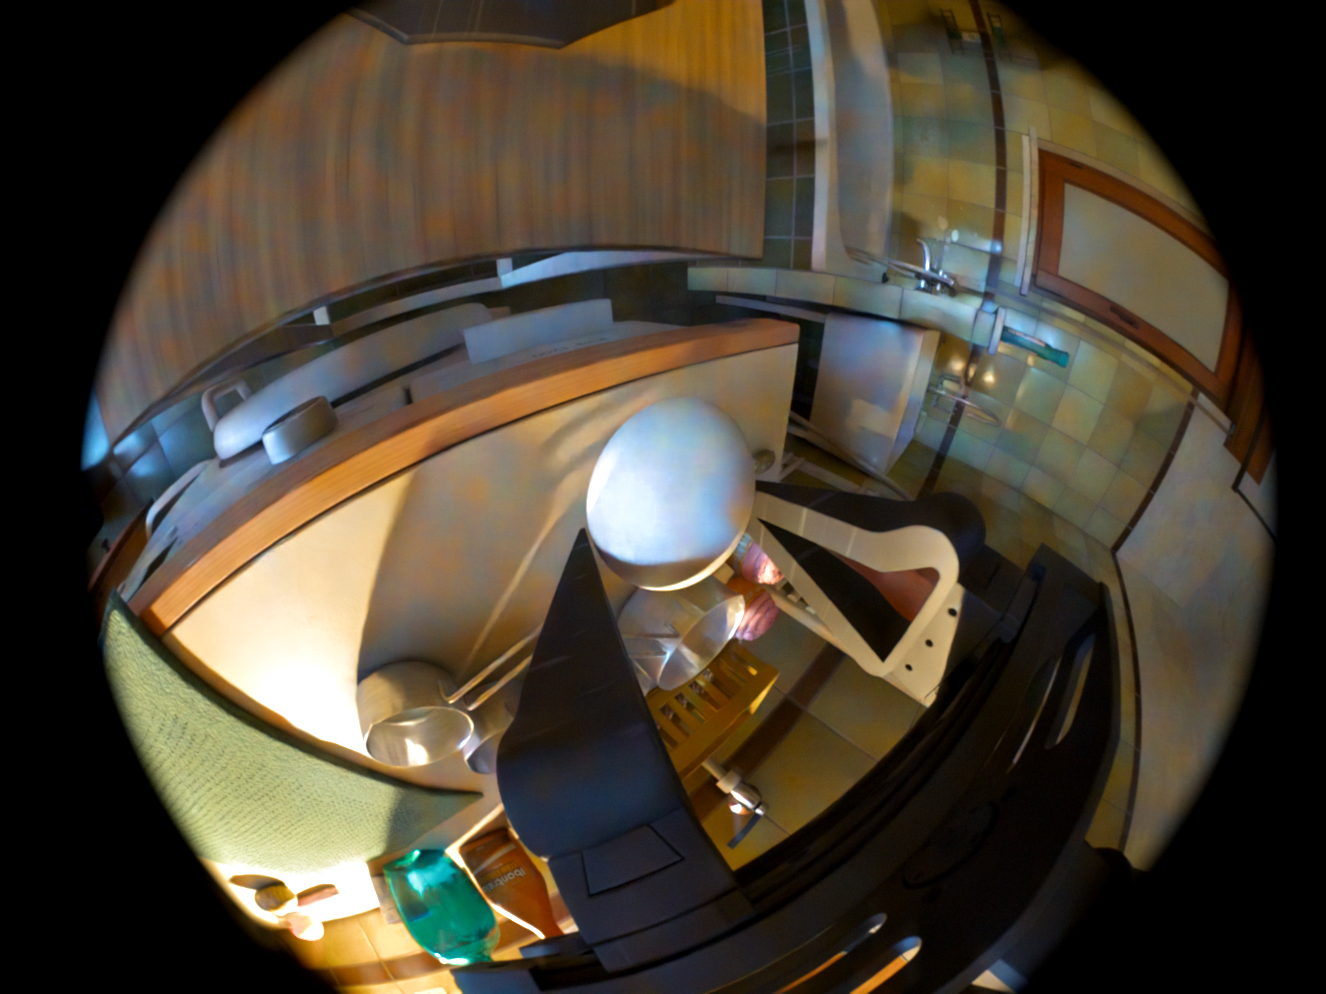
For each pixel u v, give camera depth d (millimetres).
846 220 1020
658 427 71
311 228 54
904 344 801
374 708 84
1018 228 572
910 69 373
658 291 1075
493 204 108
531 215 123
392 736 104
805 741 480
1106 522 704
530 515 134
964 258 817
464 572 121
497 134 84
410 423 85
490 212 109
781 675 589
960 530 53
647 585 84
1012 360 870
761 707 541
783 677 585
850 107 657
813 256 764
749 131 163
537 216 126
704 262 1037
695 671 241
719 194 185
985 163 497
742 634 304
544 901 183
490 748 157
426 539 103
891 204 883
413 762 100
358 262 80
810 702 539
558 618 60
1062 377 718
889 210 892
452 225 101
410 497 93
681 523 70
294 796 59
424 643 117
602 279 915
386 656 103
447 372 186
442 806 157
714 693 323
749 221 217
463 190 94
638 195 152
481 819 214
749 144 171
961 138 490
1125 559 635
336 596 81
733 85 127
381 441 79
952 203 714
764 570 234
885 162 755
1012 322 798
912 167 726
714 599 199
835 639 552
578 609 62
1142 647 349
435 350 260
